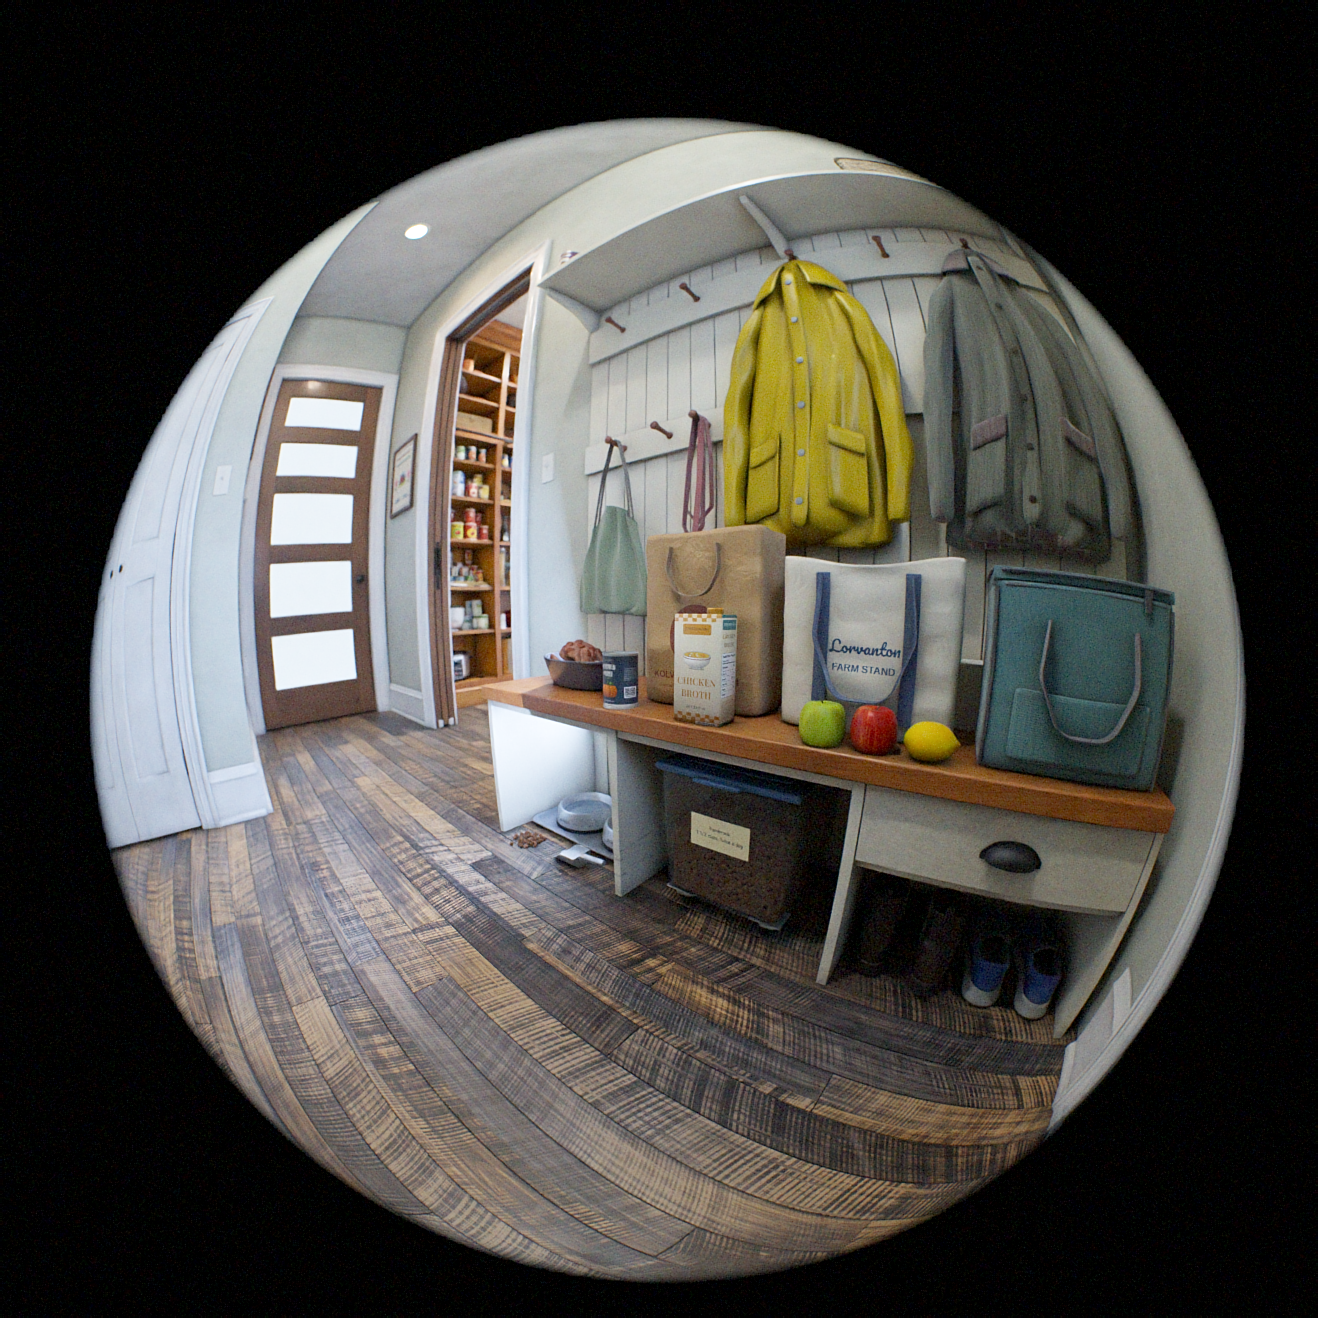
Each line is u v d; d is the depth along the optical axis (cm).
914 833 58.9
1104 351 34.3
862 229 68.6
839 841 107.9
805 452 88.3
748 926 90.1
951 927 61.0
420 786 161.5
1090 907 41.6
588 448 137.2
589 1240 22.9
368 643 278.5
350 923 79.4
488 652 334.4
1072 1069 30.4
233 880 80.3
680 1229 26.2
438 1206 22.1
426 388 217.1
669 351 114.1
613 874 110.8
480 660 343.9
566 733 147.4
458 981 69.6
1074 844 43.8
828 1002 66.7
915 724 58.9
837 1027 60.7
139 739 75.1
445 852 115.7
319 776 162.1
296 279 69.1
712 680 76.8
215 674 103.9
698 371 109.9
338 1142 25.9
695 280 103.1
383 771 175.0
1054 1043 41.1
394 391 246.3
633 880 104.1
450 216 122.9
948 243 55.4
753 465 96.9
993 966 57.1
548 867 112.6
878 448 81.4
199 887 70.4
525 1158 36.6
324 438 219.8
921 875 58.7
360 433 240.4
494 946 80.8
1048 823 46.3
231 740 110.8
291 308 80.1
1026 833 48.5
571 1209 28.8
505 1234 20.5
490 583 320.3
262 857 95.4
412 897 93.3
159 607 79.3
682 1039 60.8
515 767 132.0
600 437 135.8
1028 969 57.0
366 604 273.0
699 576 86.2
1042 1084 33.3
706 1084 51.8
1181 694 37.8
